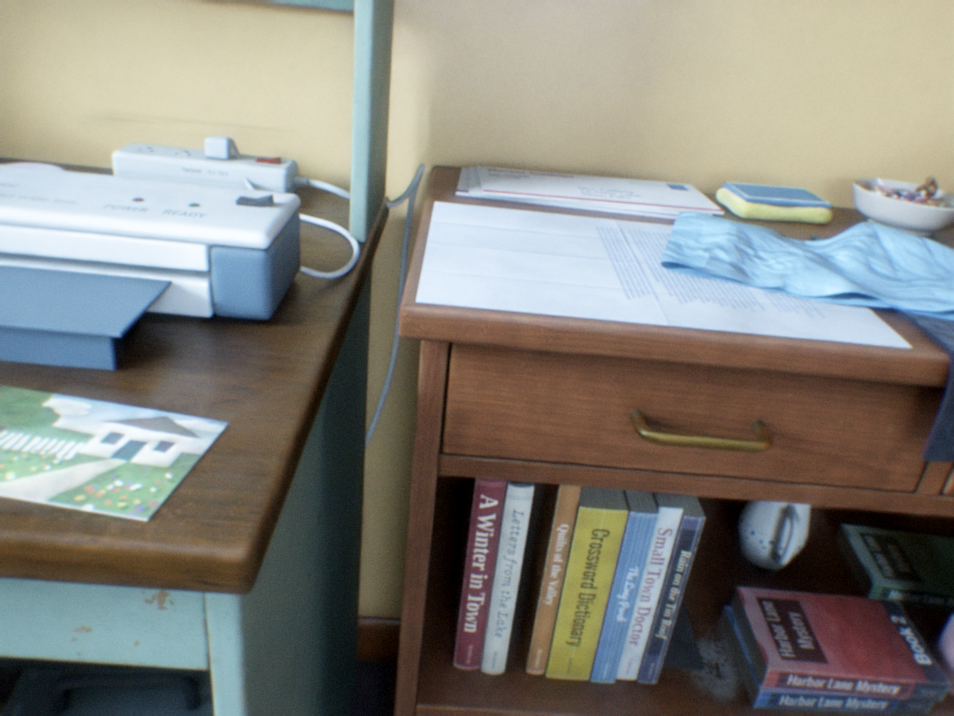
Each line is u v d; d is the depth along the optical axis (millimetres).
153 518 352
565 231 674
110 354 459
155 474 379
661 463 575
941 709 756
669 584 688
